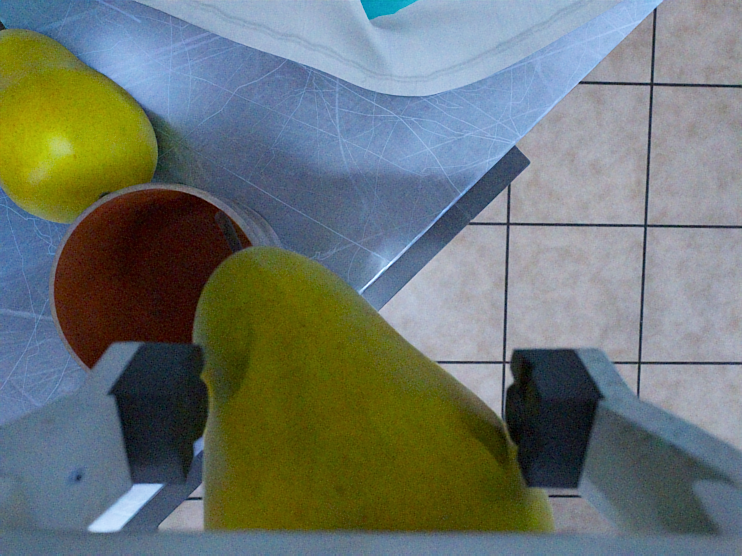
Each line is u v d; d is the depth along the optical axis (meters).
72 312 0.212
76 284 0.217
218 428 0.103
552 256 1.200
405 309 1.195
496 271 1.198
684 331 1.222
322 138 0.279
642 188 1.198
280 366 0.100
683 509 0.073
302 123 0.278
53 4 0.270
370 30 0.249
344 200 0.281
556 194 1.192
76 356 0.201
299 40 0.273
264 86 0.276
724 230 1.211
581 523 1.241
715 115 1.194
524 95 0.281
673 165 1.197
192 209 0.276
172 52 0.273
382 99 0.279
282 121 0.277
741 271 1.218
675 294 1.216
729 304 1.222
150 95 0.274
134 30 0.272
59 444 0.075
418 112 0.280
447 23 0.268
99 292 0.239
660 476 0.075
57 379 0.281
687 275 1.214
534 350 0.095
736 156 1.201
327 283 0.117
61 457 0.076
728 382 1.233
